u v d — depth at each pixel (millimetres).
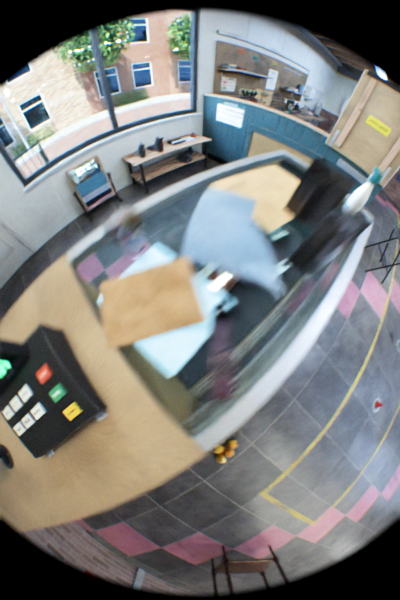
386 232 1969
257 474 933
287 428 1070
